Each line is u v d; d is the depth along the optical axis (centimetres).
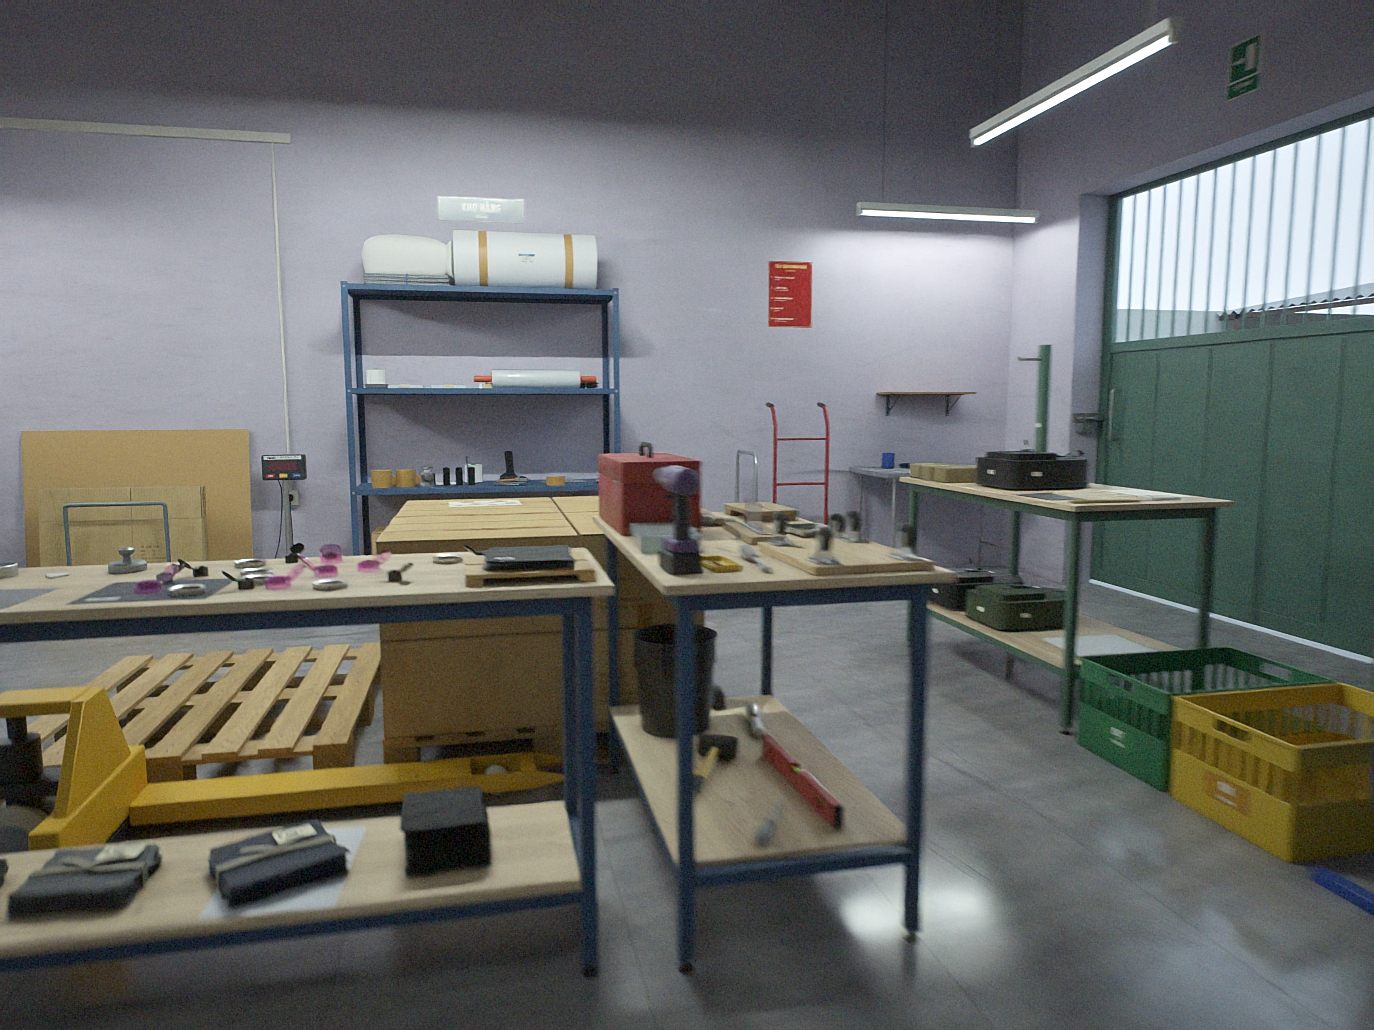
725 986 178.2
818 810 204.2
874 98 589.9
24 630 152.0
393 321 542.1
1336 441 415.9
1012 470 352.3
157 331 515.6
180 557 501.0
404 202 535.9
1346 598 413.5
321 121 521.4
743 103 572.0
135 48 497.4
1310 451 429.4
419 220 538.8
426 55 529.4
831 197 591.2
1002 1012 170.3
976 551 643.3
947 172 606.4
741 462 598.6
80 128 493.6
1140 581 541.5
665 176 566.8
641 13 552.5
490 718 279.2
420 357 547.8
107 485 514.5
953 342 621.3
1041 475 353.5
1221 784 245.1
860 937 194.5
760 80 572.7
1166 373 518.2
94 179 500.3
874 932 196.4
